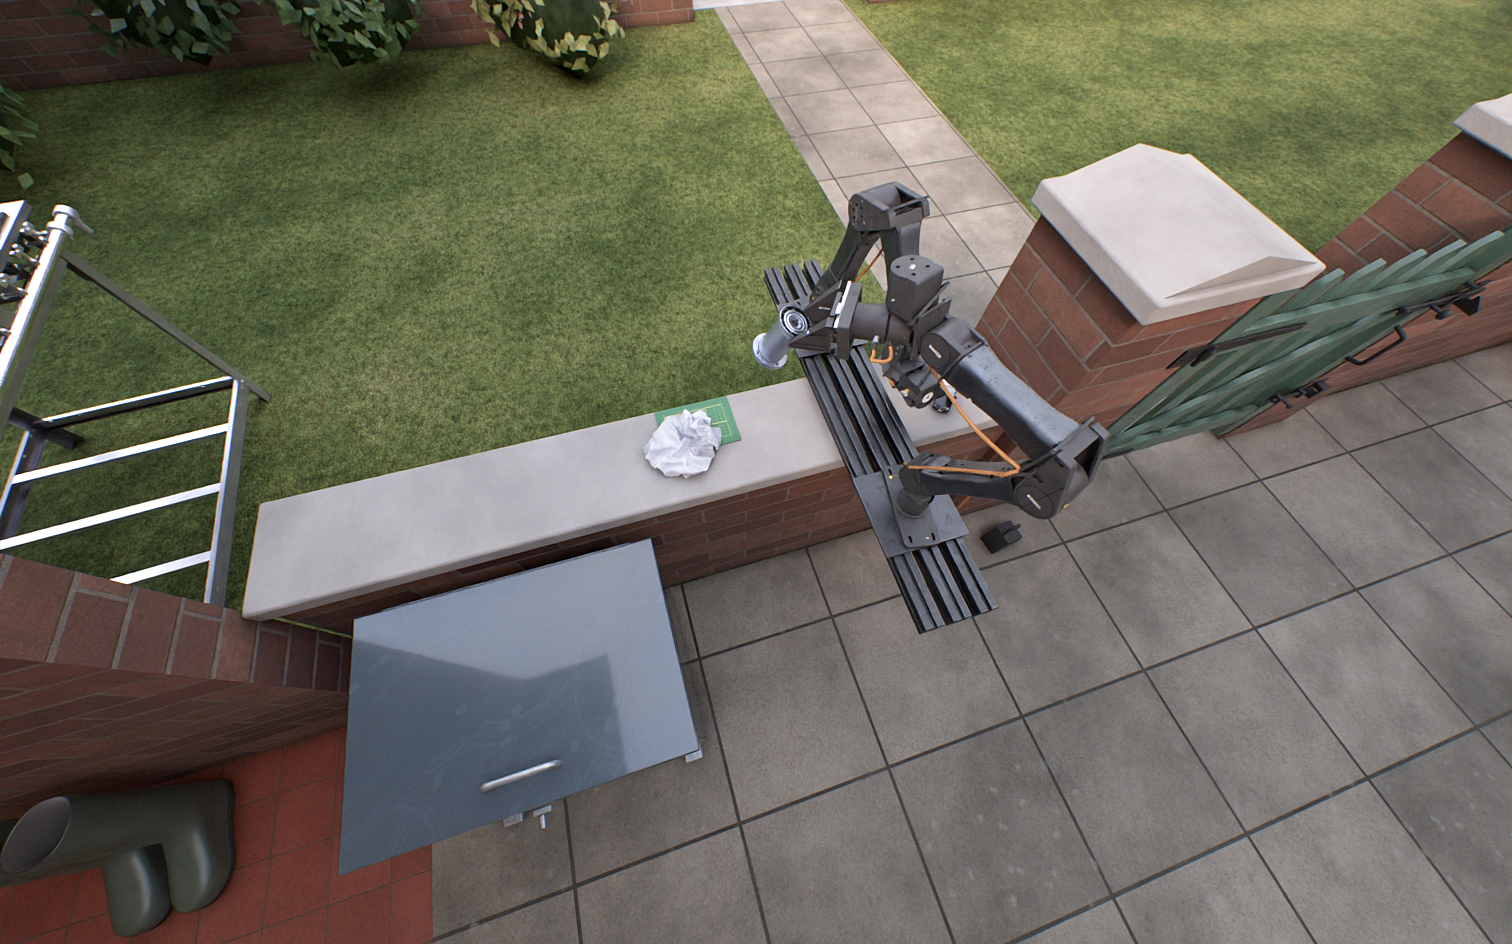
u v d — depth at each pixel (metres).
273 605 0.937
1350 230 1.465
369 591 0.987
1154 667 1.550
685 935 1.221
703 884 1.268
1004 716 1.472
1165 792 1.392
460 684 0.945
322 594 0.950
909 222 0.836
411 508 1.037
